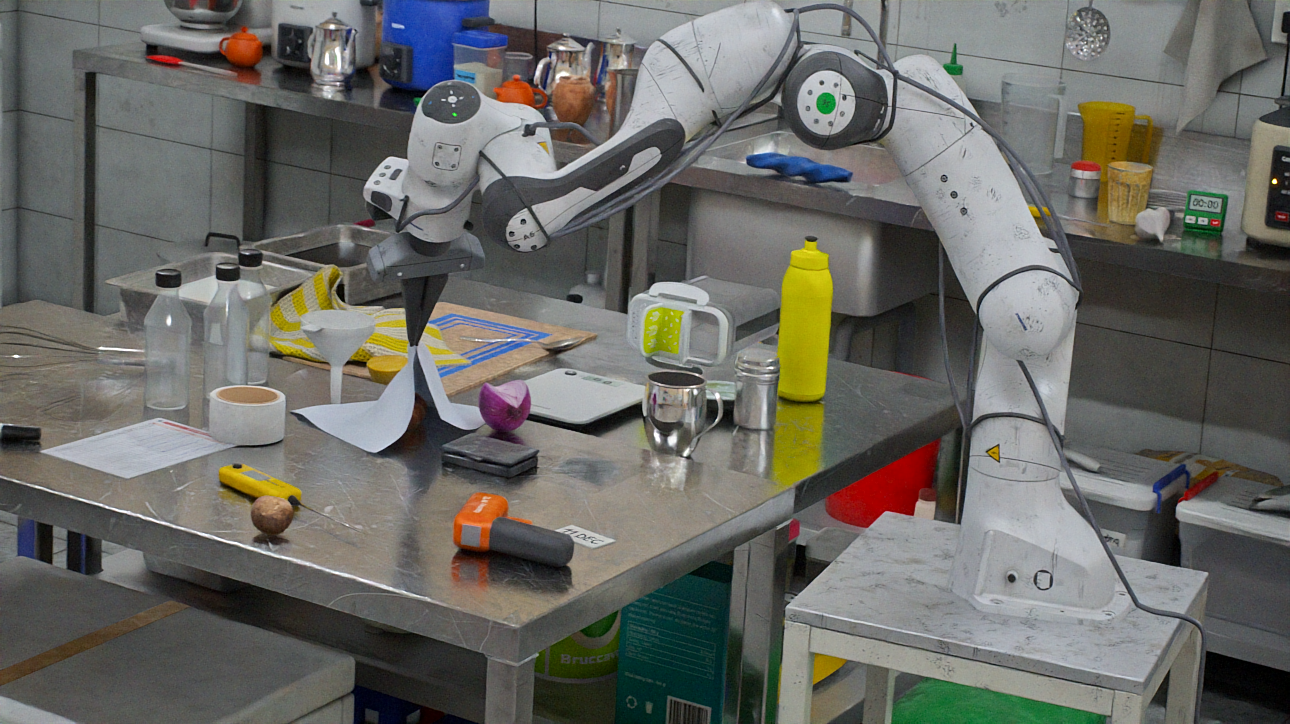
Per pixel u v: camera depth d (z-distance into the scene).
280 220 7.112
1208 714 5.259
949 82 3.184
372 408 3.543
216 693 3.507
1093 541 3.245
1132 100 5.822
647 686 3.639
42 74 7.469
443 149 3.198
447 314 4.236
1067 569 3.215
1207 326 5.814
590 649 3.812
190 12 6.485
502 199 3.175
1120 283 5.902
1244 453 5.817
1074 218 5.265
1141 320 5.890
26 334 3.632
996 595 3.242
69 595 3.815
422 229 3.283
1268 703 5.339
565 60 6.075
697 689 3.600
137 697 3.478
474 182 3.241
